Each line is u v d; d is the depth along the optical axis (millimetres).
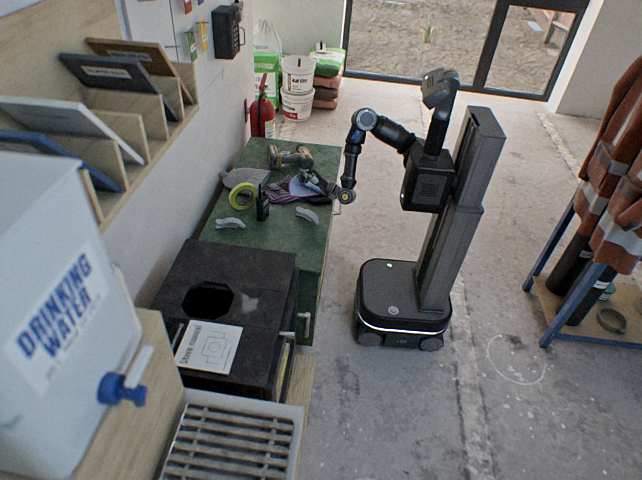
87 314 487
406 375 1940
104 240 1143
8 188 400
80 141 776
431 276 1779
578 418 1821
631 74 1368
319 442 1690
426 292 1839
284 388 1487
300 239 1707
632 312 2131
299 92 3550
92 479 530
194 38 1458
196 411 822
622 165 1429
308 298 1699
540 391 1912
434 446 1702
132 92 931
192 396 865
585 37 3804
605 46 3788
